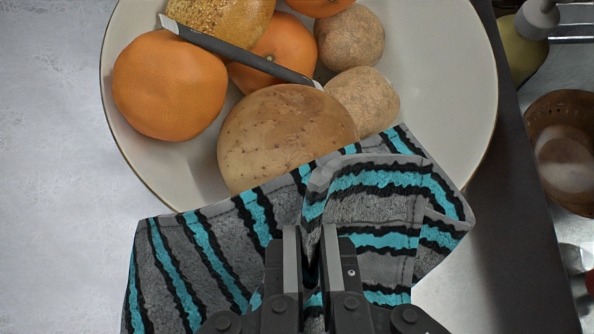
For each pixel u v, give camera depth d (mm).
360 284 182
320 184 188
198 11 279
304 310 220
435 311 313
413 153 275
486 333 311
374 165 224
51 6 374
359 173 220
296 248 192
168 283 271
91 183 326
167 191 262
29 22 367
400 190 231
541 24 405
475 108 302
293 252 190
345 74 316
